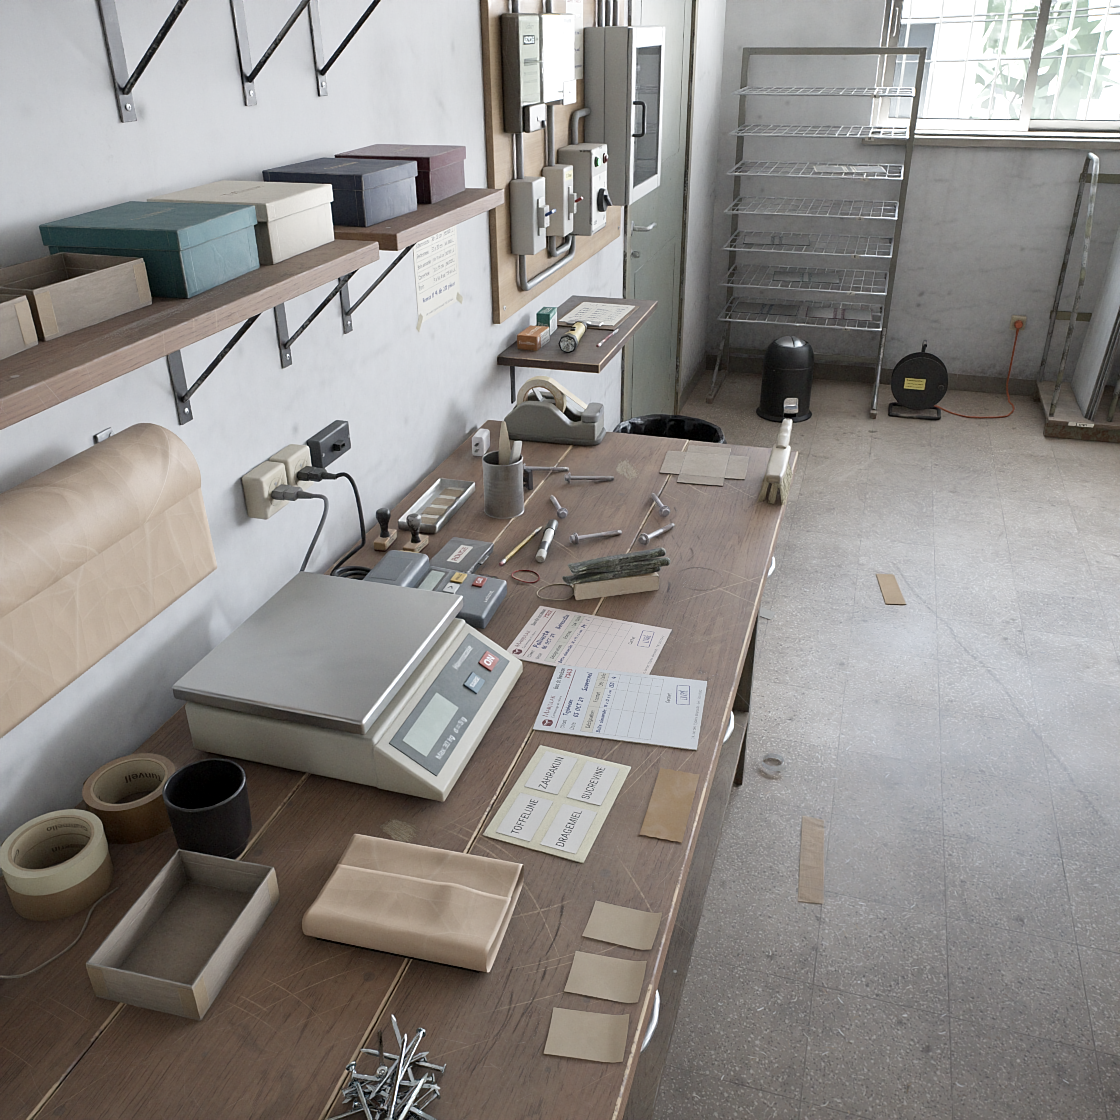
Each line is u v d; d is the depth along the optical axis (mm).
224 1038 912
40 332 852
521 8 2205
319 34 1494
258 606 1544
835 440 4503
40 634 942
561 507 1901
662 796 1190
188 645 1389
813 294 5093
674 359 4573
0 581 889
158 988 921
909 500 3938
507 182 2259
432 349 2033
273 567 1571
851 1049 1845
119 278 923
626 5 3060
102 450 1055
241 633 1310
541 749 1268
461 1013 933
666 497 1937
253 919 1005
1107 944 2048
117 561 1029
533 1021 925
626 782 1214
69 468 1013
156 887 1025
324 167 1352
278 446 1540
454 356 2145
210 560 1178
